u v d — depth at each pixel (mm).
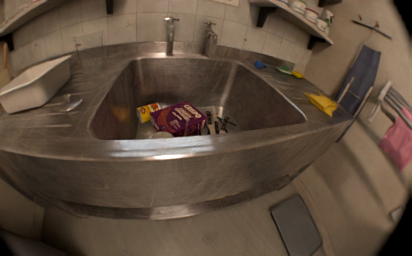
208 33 534
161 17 507
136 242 571
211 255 562
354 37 358
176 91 680
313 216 669
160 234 653
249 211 830
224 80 699
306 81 703
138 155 164
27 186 190
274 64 787
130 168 171
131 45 555
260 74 560
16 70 317
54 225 410
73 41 435
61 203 397
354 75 428
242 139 212
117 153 160
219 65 640
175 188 261
